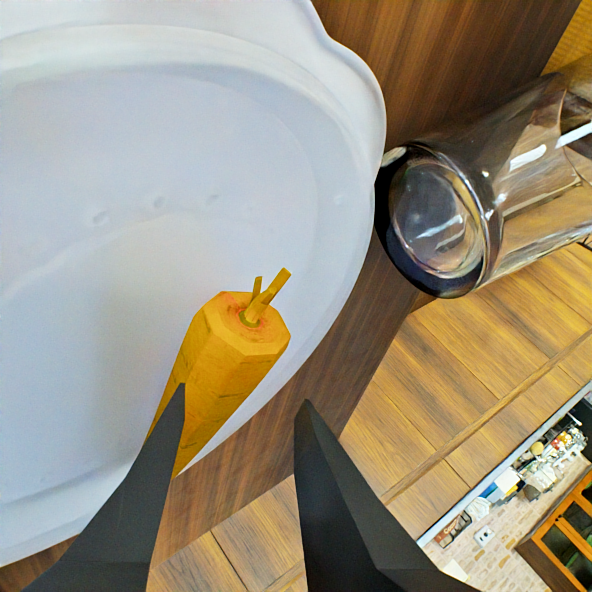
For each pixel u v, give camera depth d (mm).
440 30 214
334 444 149
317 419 157
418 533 1951
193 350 176
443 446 2279
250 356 168
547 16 258
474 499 2279
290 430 460
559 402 2540
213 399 180
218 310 172
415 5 194
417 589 110
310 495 149
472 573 4951
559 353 2833
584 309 3064
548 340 2816
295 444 164
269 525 1849
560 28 275
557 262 3320
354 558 126
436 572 121
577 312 3031
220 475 423
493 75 264
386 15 189
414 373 2456
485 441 2292
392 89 220
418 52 214
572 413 6048
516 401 2483
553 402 2531
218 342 167
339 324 363
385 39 197
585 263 3383
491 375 2556
